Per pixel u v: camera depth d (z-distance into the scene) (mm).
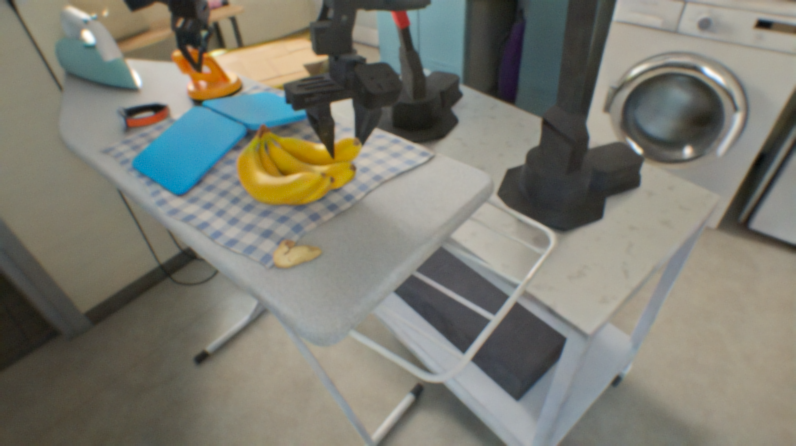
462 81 2059
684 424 1264
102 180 1429
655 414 1289
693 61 1516
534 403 1105
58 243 1400
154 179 723
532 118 1139
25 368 1479
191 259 1812
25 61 1162
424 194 680
